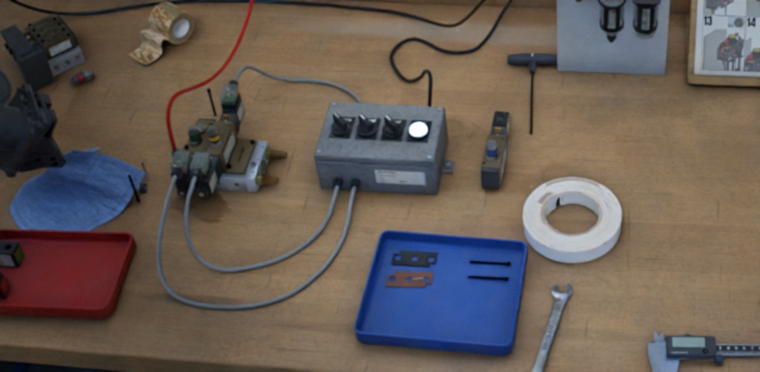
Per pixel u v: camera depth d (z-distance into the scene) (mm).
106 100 1776
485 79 1820
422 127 1617
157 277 1506
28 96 1446
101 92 1790
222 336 1435
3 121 1407
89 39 1892
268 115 1753
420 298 1482
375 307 1469
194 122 1740
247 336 1436
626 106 1772
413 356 1416
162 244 1551
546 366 1406
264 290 1493
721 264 1532
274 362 1406
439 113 1658
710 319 1461
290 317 1460
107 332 1435
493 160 1625
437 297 1483
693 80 1794
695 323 1457
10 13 1946
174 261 1528
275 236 1566
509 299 1481
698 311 1471
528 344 1432
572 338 1439
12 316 1451
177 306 1470
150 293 1485
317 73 1829
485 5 1962
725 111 1764
